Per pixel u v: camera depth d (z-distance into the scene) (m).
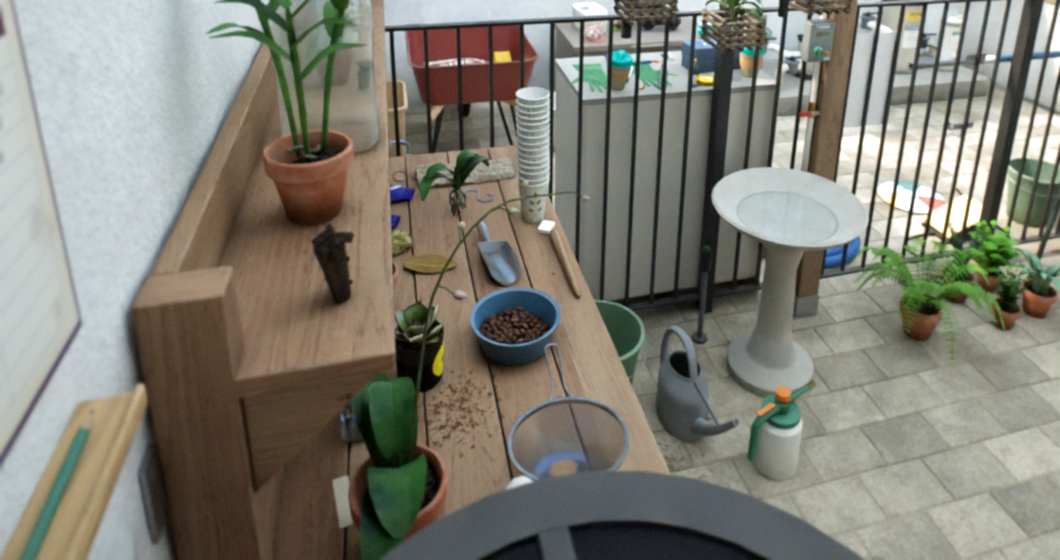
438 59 4.363
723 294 2.850
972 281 2.939
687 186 2.709
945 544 1.958
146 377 0.618
